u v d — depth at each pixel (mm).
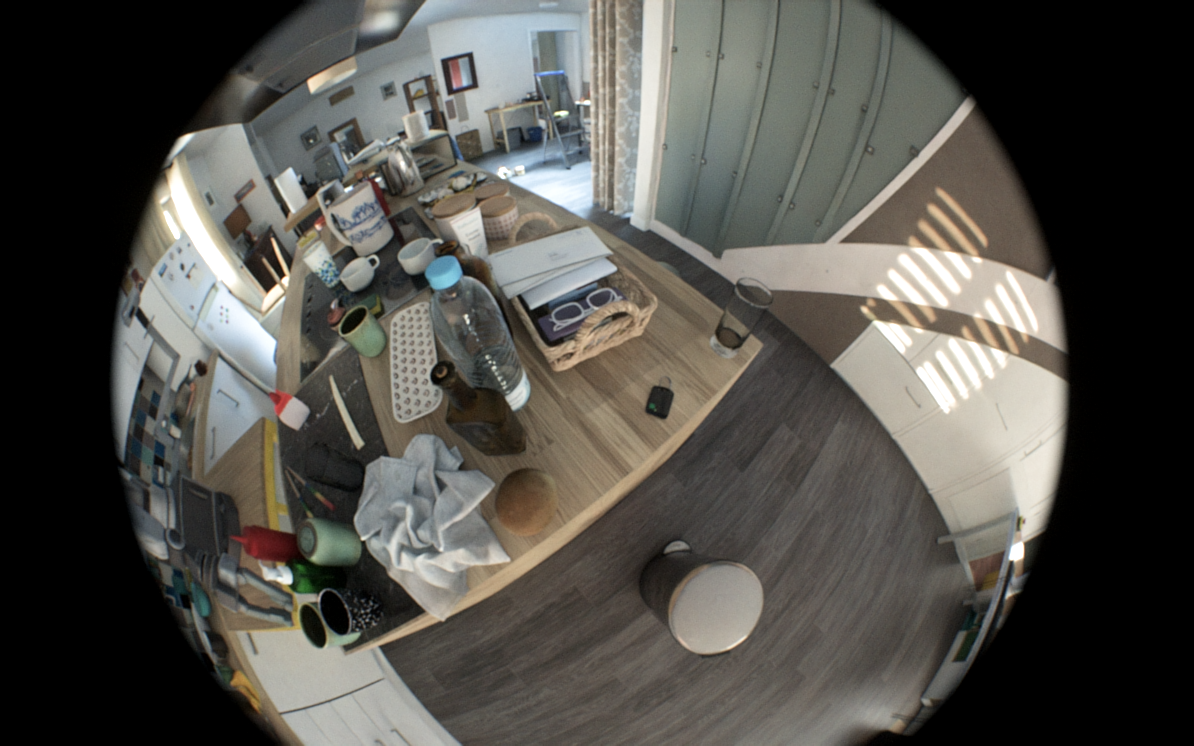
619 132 1624
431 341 524
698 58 869
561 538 598
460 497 369
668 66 1023
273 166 2250
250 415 851
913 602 663
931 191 443
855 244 988
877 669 494
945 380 779
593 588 1038
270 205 1583
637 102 1445
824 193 975
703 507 1192
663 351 518
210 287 606
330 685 337
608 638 921
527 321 446
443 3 793
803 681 649
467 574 340
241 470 365
